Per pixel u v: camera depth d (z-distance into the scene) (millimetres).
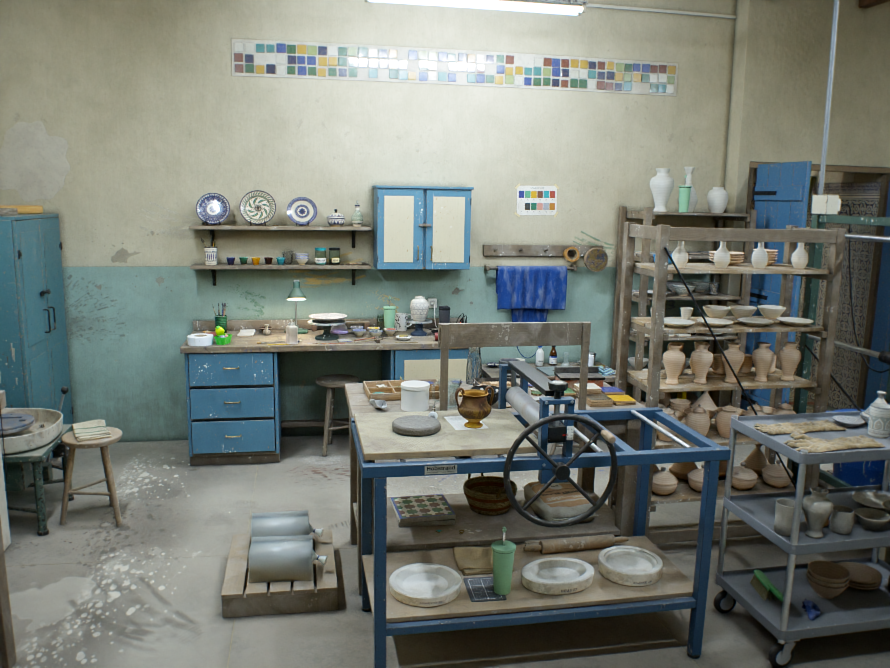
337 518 4091
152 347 5203
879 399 3041
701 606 2822
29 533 3803
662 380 3748
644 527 3334
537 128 5423
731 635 3018
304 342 4873
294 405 5454
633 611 2777
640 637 3002
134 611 3114
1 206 4567
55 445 3911
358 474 3194
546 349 5726
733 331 3599
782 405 3821
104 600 3191
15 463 3747
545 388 2630
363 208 5301
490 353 5652
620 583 2898
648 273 3656
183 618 3074
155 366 5229
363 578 3135
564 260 5633
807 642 2967
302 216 5116
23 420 3925
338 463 4945
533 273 5505
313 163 5186
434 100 5258
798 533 2674
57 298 4877
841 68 5584
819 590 2992
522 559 3099
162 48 4884
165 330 5199
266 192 5079
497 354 5663
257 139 5092
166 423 5311
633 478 3432
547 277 5543
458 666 2797
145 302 5142
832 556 3714
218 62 4961
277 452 4894
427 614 2670
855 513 2867
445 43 5203
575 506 3532
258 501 4296
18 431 3818
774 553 3745
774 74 5496
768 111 5538
